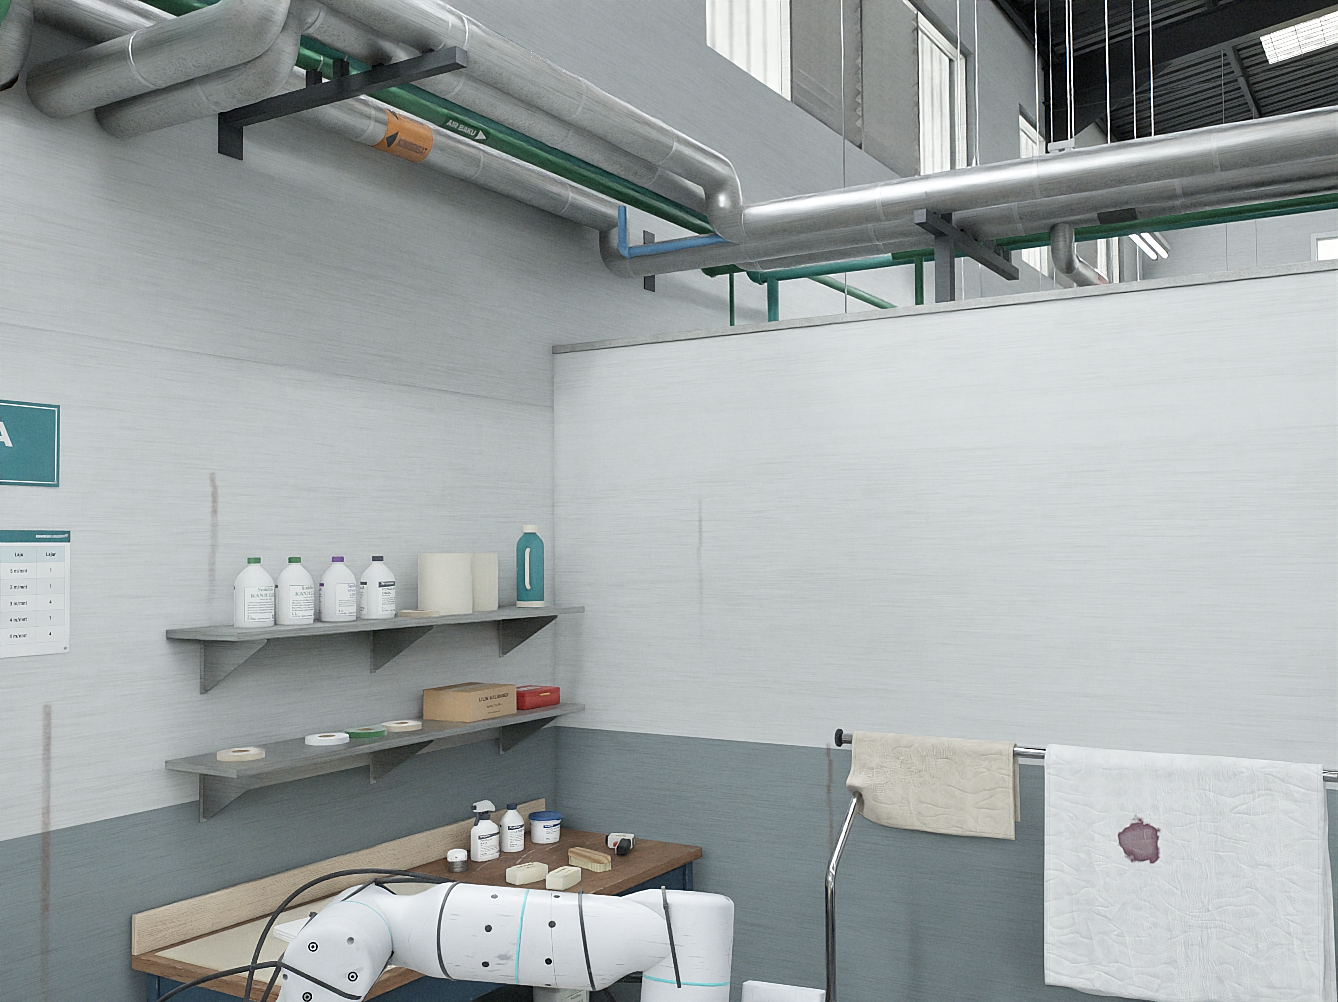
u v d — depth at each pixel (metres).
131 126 3.137
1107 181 3.700
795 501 4.235
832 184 7.057
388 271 4.030
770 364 4.297
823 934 4.140
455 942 1.399
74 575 3.076
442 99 3.597
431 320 4.197
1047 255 11.206
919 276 4.738
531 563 4.347
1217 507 3.553
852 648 4.114
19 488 2.962
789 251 4.541
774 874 4.238
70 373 3.080
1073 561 3.755
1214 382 3.565
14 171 2.971
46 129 3.043
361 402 3.914
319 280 3.779
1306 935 3.043
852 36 7.507
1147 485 3.652
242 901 3.445
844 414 4.151
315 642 3.729
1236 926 3.129
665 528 4.498
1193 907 3.171
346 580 3.588
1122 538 3.684
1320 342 3.429
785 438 4.260
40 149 3.028
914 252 4.739
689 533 4.446
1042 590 3.800
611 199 5.142
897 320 4.063
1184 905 3.176
